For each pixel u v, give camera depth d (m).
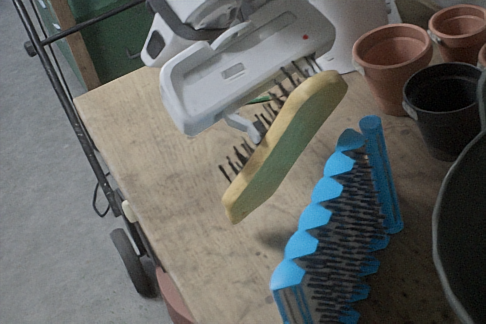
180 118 0.972
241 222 1.143
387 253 1.045
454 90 1.148
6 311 2.383
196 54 0.989
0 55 3.432
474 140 0.824
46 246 2.541
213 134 1.293
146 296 2.302
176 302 2.087
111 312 2.290
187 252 1.126
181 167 1.254
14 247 2.571
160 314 2.245
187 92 0.982
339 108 1.268
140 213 1.203
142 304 2.285
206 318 1.037
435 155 1.136
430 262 1.019
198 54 0.991
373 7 1.300
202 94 0.982
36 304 2.376
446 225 0.772
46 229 2.596
